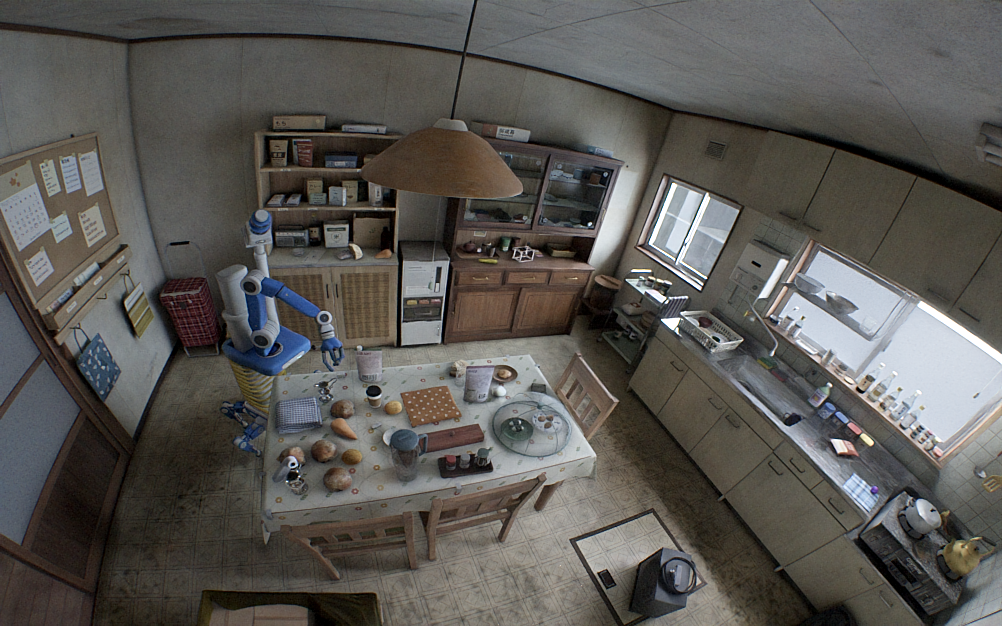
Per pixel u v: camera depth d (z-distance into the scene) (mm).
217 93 1561
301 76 1727
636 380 2847
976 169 778
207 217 1999
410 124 2207
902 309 1476
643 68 1515
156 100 1397
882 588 1112
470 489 1305
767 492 1802
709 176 2628
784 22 551
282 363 1558
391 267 2421
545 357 3187
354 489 1150
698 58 1074
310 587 1266
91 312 1245
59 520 788
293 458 1061
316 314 1502
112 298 1435
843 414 1819
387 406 1484
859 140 1308
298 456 1148
